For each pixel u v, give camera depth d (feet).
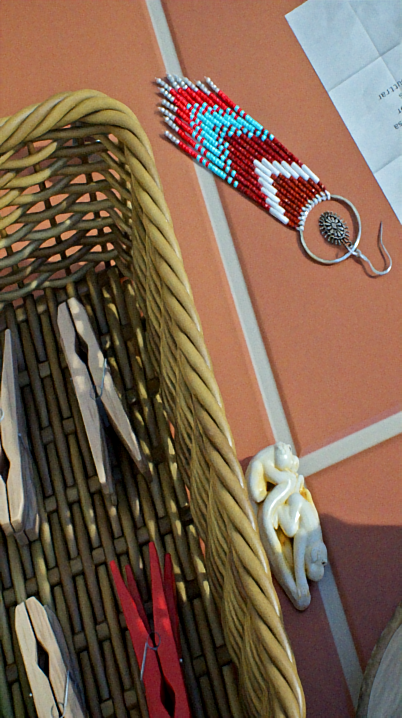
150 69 2.173
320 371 1.933
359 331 1.949
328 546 1.832
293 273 1.999
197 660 1.775
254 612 1.514
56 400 1.946
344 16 2.164
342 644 1.779
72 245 1.968
